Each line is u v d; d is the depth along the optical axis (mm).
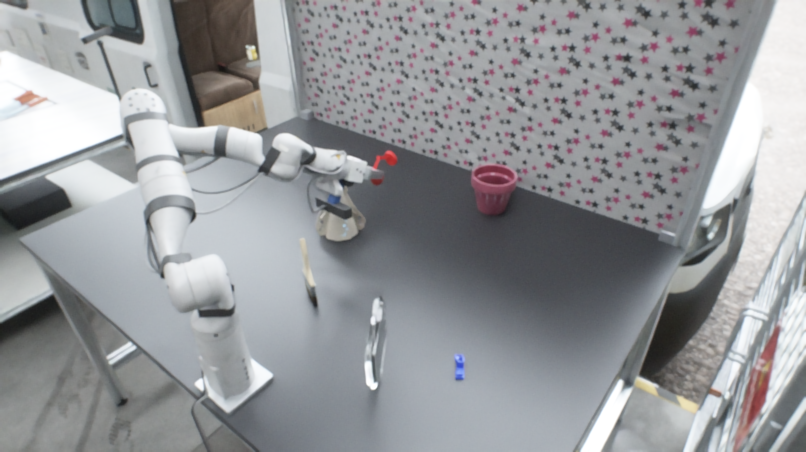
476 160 1894
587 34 1441
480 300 1364
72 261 1541
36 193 2806
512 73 1640
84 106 2665
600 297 1362
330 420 1081
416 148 2053
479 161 1887
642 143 1487
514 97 1675
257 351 1239
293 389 1147
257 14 2731
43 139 2351
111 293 1421
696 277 2189
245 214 1725
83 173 3232
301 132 2238
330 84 2191
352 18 1945
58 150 2255
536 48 1552
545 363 1189
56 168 2228
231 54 4231
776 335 963
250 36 4312
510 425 1062
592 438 1694
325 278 1450
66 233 1660
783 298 1080
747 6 1190
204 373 1112
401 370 1183
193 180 1920
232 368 1076
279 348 1245
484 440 1036
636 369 1815
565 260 1490
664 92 1387
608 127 1528
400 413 1091
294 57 2209
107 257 1552
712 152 1354
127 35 3400
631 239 1563
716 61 1279
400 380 1160
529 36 1548
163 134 1086
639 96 1432
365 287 1416
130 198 1826
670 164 1466
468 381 1154
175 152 1087
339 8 1962
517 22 1551
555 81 1563
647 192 1547
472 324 1294
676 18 1289
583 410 1087
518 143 1747
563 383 1143
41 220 2808
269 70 2849
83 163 3342
